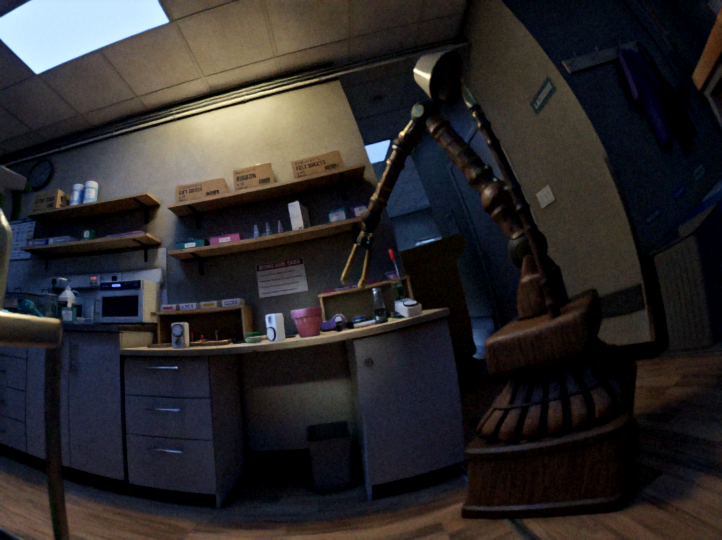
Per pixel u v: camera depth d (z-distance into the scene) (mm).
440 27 2207
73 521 711
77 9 1972
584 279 1057
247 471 1255
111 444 1142
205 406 1152
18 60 2297
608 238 886
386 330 1060
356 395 1159
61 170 2967
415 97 2983
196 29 2213
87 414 1252
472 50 2115
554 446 280
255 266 1950
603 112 997
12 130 3051
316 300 1719
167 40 2280
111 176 2716
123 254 2294
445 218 3233
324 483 923
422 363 958
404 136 1298
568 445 241
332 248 1841
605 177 932
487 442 504
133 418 1200
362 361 1054
